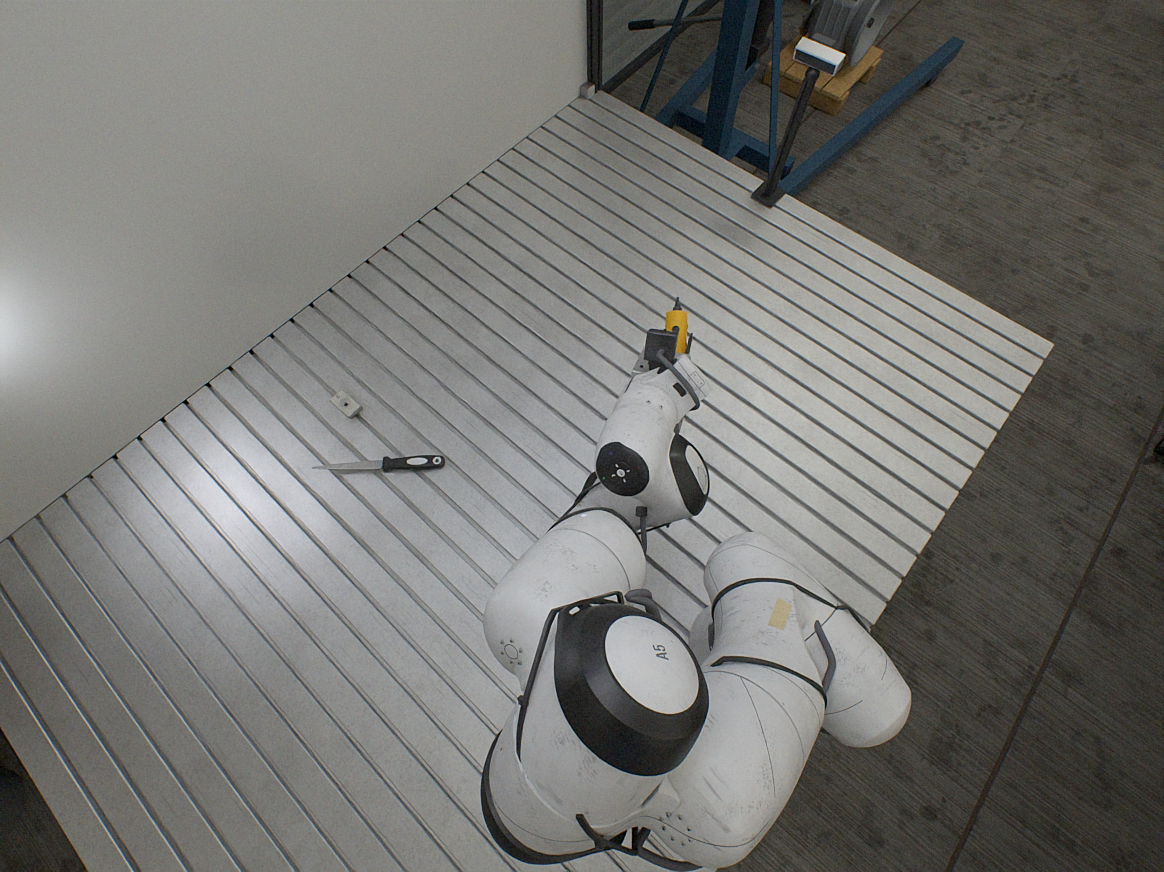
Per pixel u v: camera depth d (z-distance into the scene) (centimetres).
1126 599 165.9
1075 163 238.3
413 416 109.7
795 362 113.1
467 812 83.8
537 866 80.0
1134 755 149.7
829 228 127.2
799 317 117.5
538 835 36.2
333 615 94.6
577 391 111.3
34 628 94.7
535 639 41.1
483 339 116.7
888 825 144.4
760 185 131.4
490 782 39.8
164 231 89.7
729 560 60.0
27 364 86.4
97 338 92.0
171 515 102.4
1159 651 160.0
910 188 234.2
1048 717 153.8
